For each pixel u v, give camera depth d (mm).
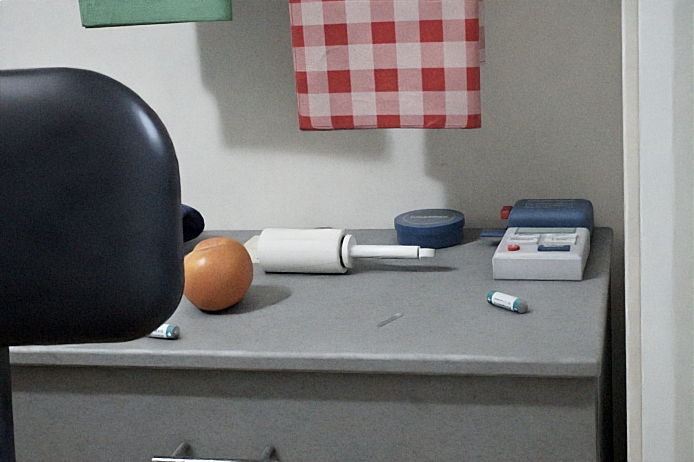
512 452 1170
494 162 1545
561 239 1361
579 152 1515
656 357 830
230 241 1318
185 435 1254
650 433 847
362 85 1387
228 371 1220
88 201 711
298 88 1407
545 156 1527
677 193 795
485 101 1525
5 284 719
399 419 1189
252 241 1586
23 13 1643
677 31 766
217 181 1645
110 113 713
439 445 1187
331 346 1184
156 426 1259
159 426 1258
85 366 1238
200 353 1200
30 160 713
